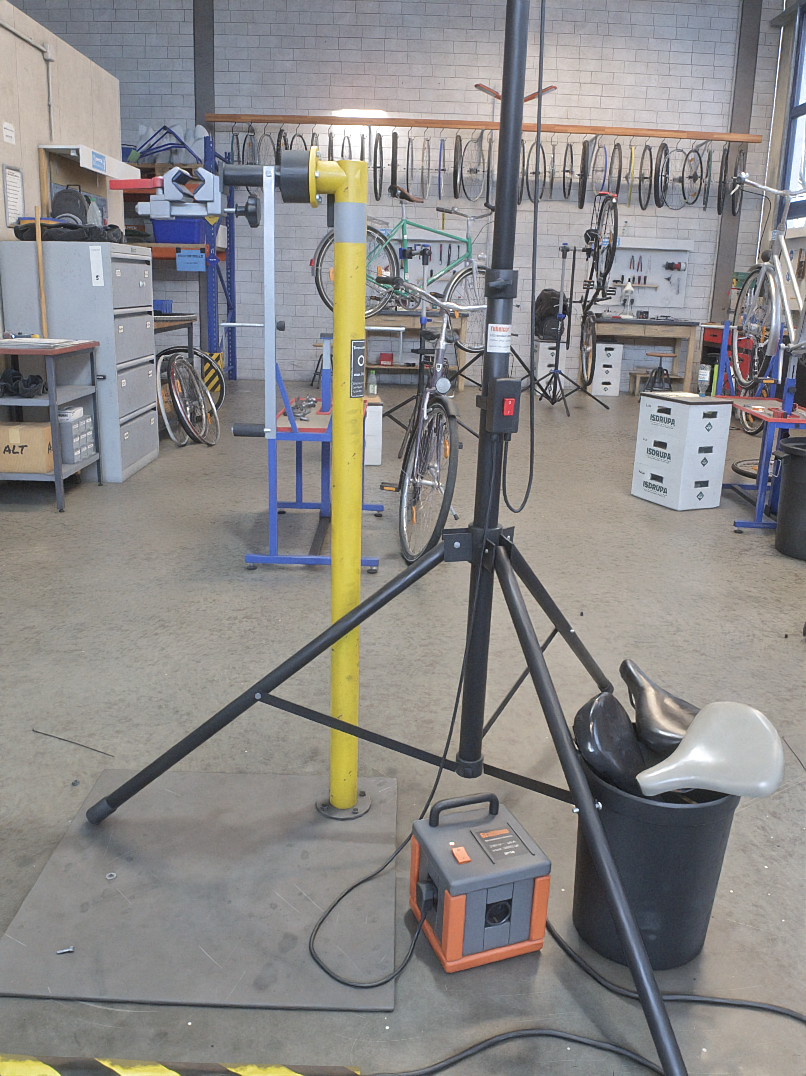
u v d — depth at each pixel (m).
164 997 1.390
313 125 9.508
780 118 9.278
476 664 1.768
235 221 9.788
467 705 1.799
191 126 9.503
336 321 1.633
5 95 4.595
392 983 1.439
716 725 1.471
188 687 2.500
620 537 4.172
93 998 1.383
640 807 1.394
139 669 2.603
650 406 4.826
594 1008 1.408
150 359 5.439
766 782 1.377
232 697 2.450
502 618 3.103
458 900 1.428
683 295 10.003
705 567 3.753
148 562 3.586
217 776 2.036
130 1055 1.288
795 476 3.846
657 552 3.949
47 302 4.675
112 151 6.360
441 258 9.863
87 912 1.574
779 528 4.000
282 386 3.336
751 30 9.227
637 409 8.783
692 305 10.056
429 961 1.503
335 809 1.910
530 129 9.125
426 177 9.665
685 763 1.437
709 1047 1.333
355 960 1.487
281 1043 1.323
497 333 1.585
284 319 10.094
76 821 1.842
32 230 4.625
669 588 3.471
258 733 2.259
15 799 1.927
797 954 1.532
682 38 9.258
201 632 2.894
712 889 1.479
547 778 2.092
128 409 5.033
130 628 2.906
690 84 9.389
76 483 4.901
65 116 5.441
